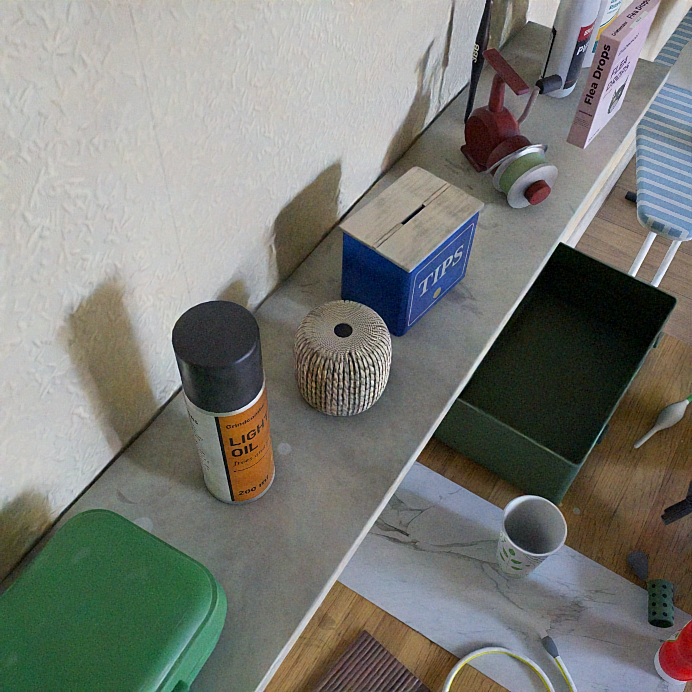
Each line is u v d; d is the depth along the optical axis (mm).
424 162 792
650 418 1154
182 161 481
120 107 411
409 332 654
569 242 2377
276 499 555
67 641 424
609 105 806
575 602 978
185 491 557
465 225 618
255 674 482
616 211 2615
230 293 616
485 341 650
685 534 1041
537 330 1246
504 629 955
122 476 563
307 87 573
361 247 601
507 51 922
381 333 563
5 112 349
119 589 442
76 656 419
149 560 453
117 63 395
